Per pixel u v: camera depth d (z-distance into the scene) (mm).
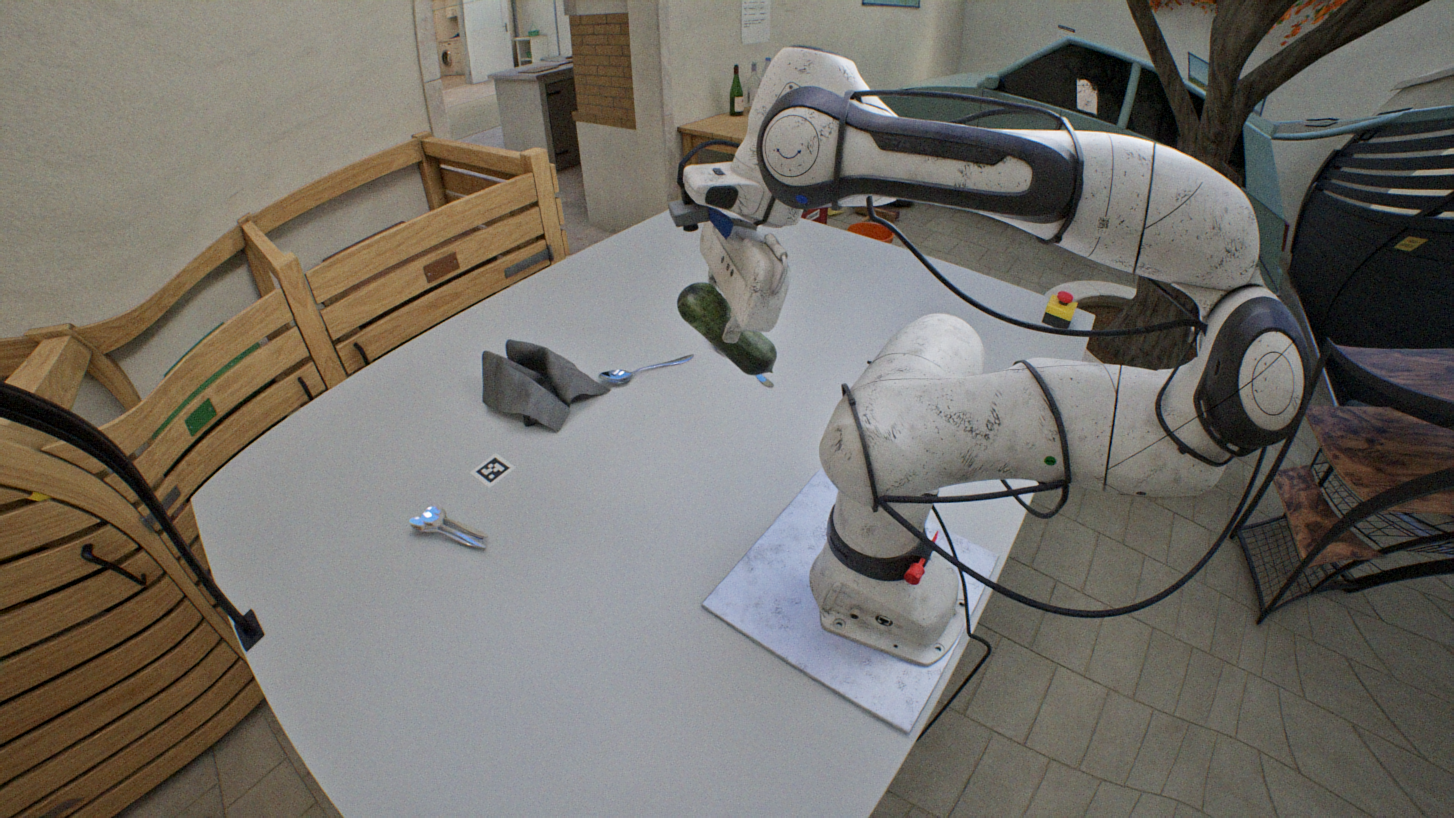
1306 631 1311
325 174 1623
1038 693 1434
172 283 1161
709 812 552
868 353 1203
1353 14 992
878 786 570
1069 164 340
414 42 1650
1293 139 2141
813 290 1406
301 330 1132
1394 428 1218
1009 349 1221
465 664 678
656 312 1327
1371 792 988
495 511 878
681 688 669
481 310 1347
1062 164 341
